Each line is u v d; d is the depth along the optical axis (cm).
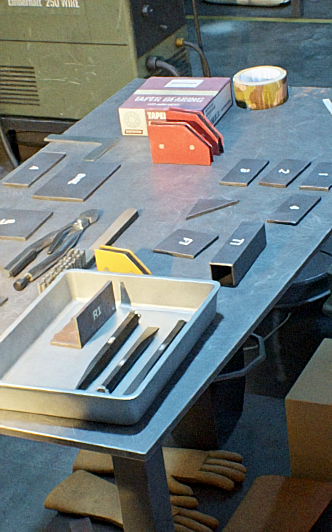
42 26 449.7
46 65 456.0
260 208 227.5
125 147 258.3
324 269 334.9
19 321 193.1
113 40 439.8
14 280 215.5
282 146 249.4
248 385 328.5
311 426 263.0
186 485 271.0
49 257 217.6
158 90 267.1
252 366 274.0
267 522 255.5
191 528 258.4
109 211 233.9
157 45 452.1
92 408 175.6
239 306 199.3
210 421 275.0
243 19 601.9
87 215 230.4
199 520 260.7
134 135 263.1
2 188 248.4
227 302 200.8
